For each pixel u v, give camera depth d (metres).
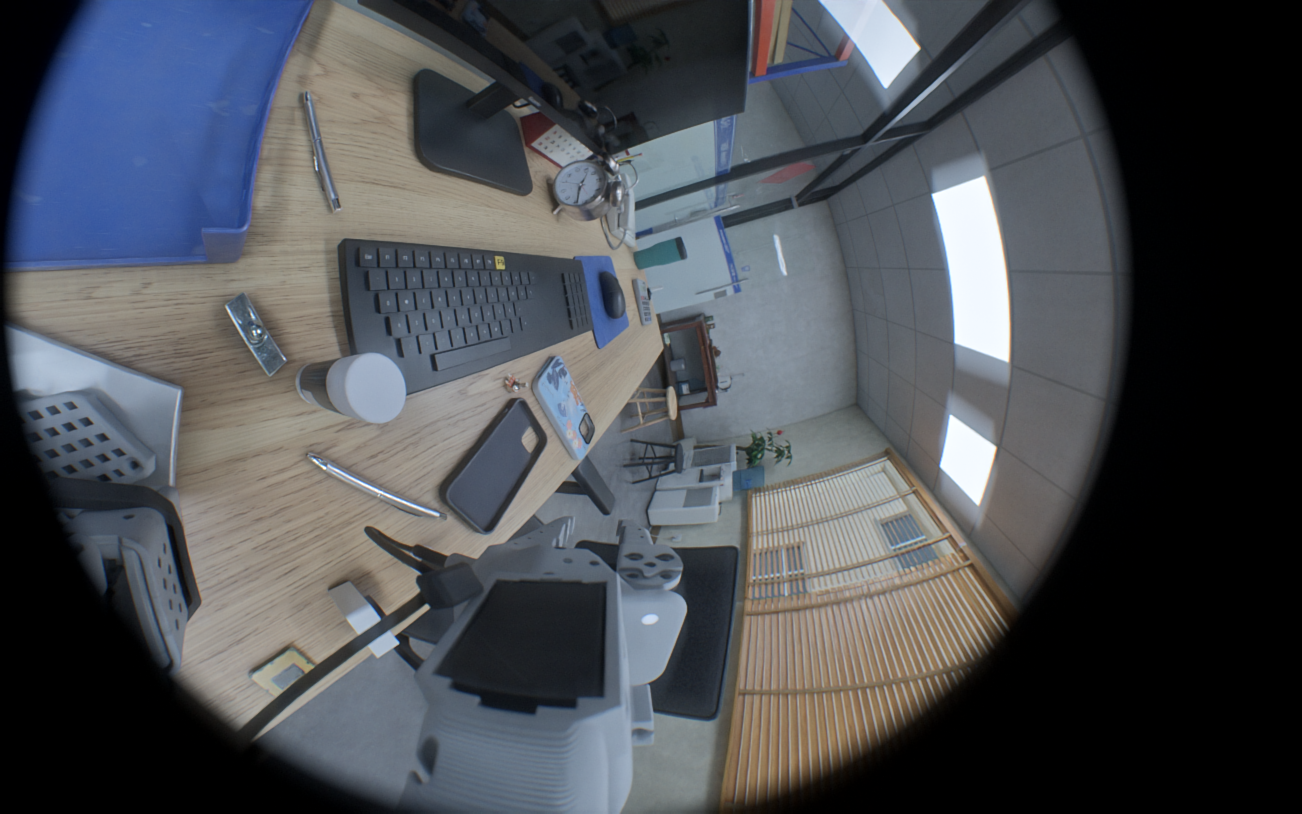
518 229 0.454
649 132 0.510
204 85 0.073
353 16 0.207
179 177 0.071
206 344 0.087
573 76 0.318
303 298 0.165
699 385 4.032
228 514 0.059
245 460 0.087
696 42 0.265
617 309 0.650
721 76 0.340
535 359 0.406
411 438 0.214
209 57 0.069
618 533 0.120
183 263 0.076
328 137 0.196
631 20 0.227
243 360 0.110
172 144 0.062
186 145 0.072
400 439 0.204
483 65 0.261
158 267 0.061
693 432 4.070
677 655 0.222
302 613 0.056
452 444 0.249
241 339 0.112
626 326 0.762
